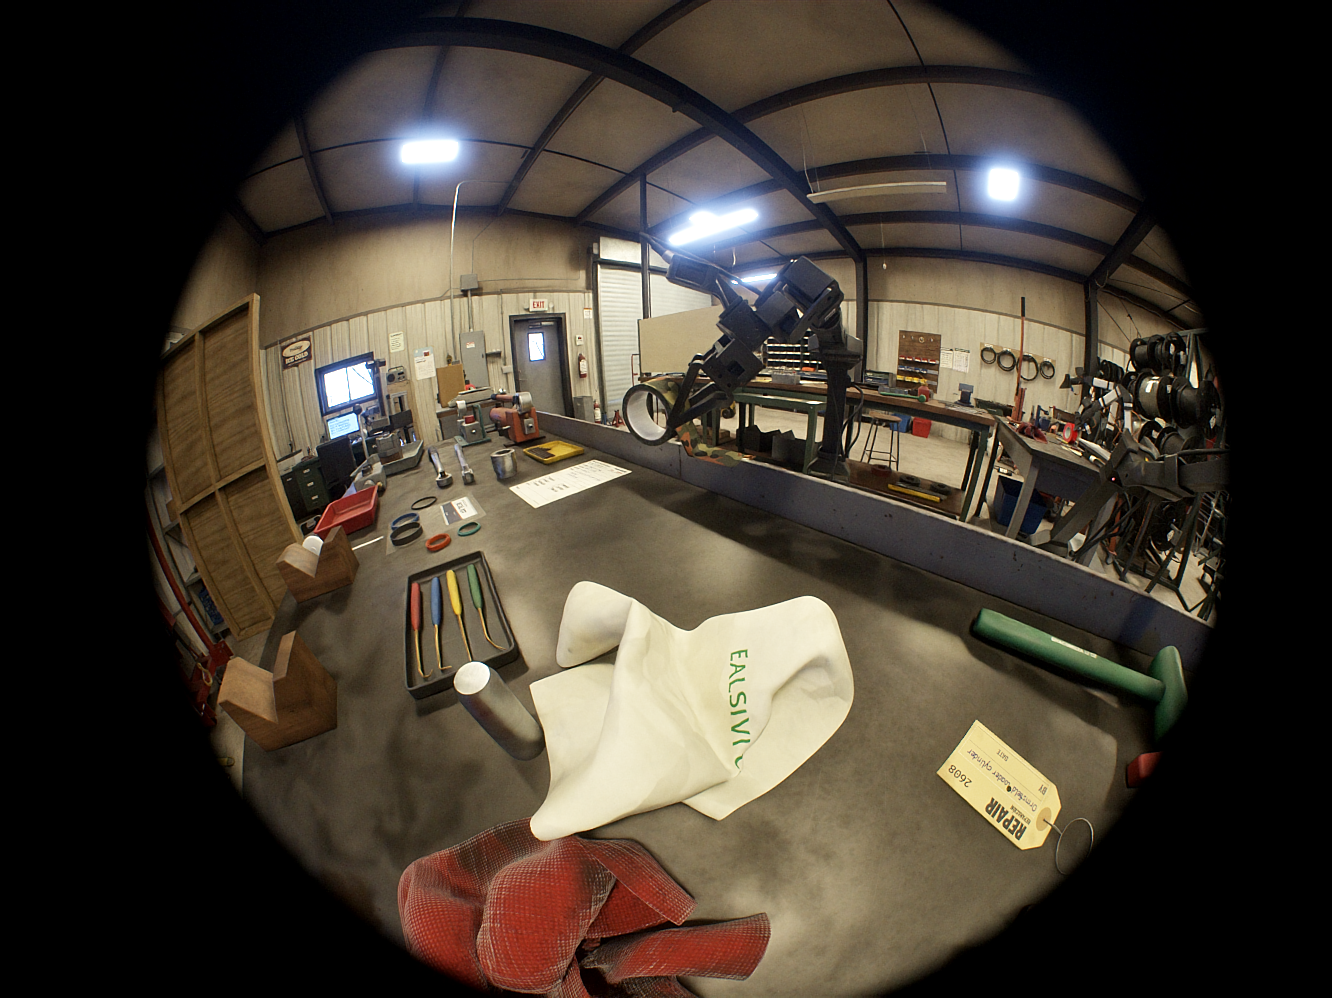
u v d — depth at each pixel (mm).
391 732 121
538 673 208
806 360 6132
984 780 83
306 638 157
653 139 2181
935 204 2318
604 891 54
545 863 61
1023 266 2382
